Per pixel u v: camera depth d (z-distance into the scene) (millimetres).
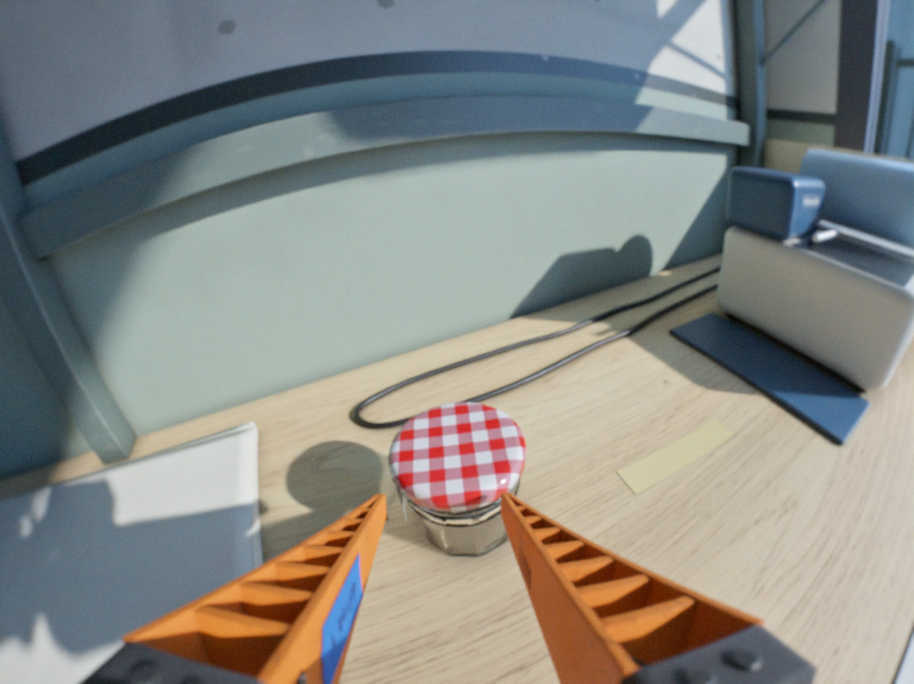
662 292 471
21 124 155
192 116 234
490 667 135
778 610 120
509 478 166
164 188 226
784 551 147
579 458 254
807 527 154
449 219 382
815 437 212
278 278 331
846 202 283
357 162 319
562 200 429
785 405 250
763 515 174
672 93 431
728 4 401
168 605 143
